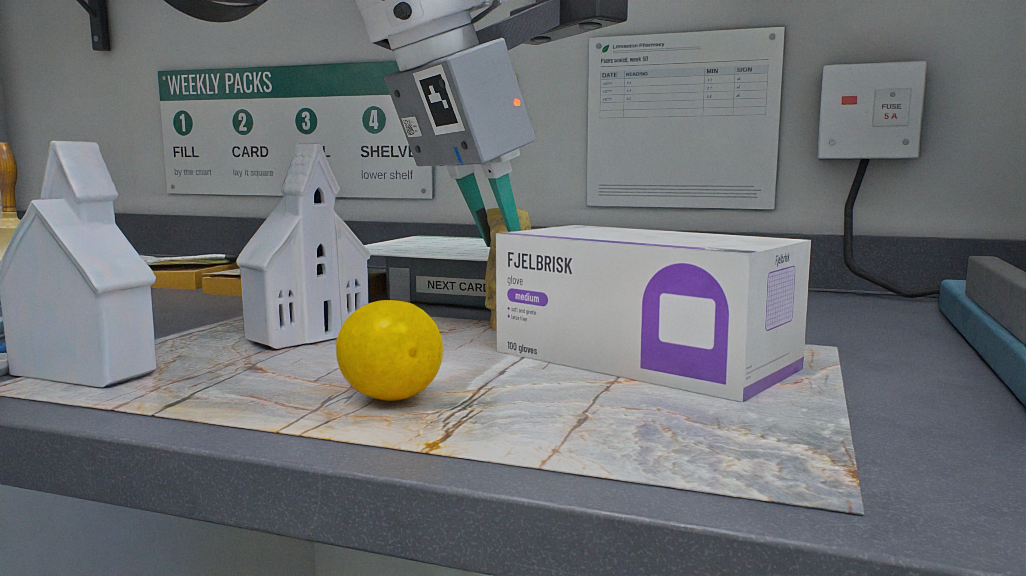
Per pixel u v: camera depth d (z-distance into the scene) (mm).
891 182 813
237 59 1061
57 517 716
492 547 336
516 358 553
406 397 445
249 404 451
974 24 768
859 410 444
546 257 531
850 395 472
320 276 596
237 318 693
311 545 1099
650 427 411
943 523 307
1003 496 332
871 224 826
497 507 332
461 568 343
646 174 892
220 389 480
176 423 423
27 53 1184
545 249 531
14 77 1200
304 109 1032
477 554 339
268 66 1046
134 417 433
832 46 813
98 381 482
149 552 821
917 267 803
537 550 329
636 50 875
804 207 845
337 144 1023
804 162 839
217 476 382
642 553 313
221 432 409
